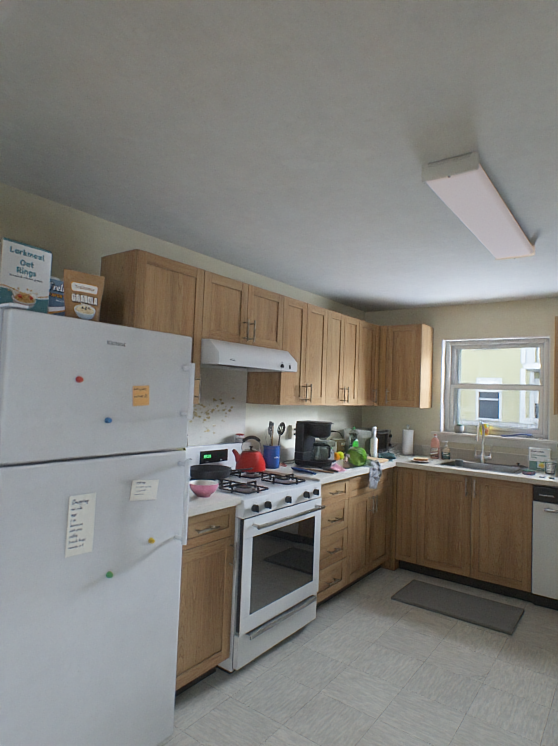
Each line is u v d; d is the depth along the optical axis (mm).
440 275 3435
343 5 1094
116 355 1747
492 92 1381
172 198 2238
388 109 1482
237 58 1282
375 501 3839
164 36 1212
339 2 1086
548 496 3388
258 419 3607
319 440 3851
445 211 2266
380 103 1453
